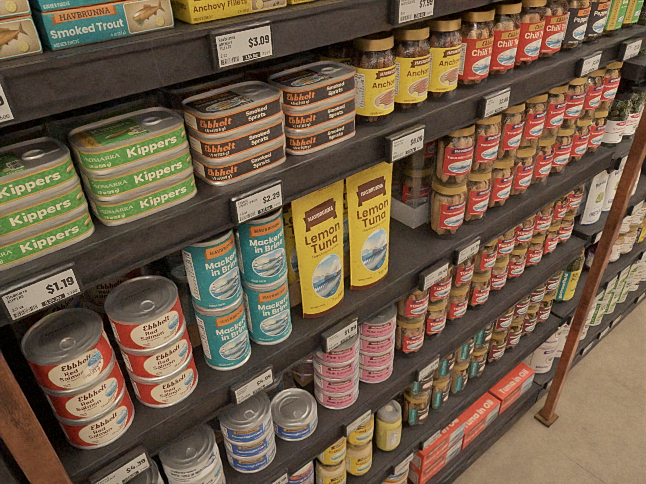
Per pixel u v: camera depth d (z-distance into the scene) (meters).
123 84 0.449
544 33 0.894
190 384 0.694
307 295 0.784
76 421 0.603
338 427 0.956
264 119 0.580
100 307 0.679
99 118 0.543
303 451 0.916
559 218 1.276
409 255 0.934
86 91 0.432
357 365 0.956
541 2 0.830
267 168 0.612
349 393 0.972
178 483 0.788
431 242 0.965
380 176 0.787
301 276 0.766
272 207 0.606
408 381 1.072
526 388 1.712
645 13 1.123
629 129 1.316
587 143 1.210
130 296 0.634
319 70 0.654
